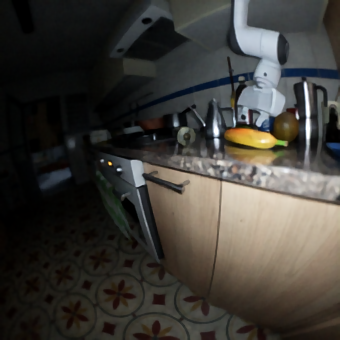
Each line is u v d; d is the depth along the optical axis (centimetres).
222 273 30.9
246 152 21.8
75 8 53.0
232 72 63.7
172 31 58.0
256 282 22.0
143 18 42.7
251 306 23.9
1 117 101.4
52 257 72.3
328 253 9.2
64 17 57.3
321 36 17.6
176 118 77.8
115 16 96.5
